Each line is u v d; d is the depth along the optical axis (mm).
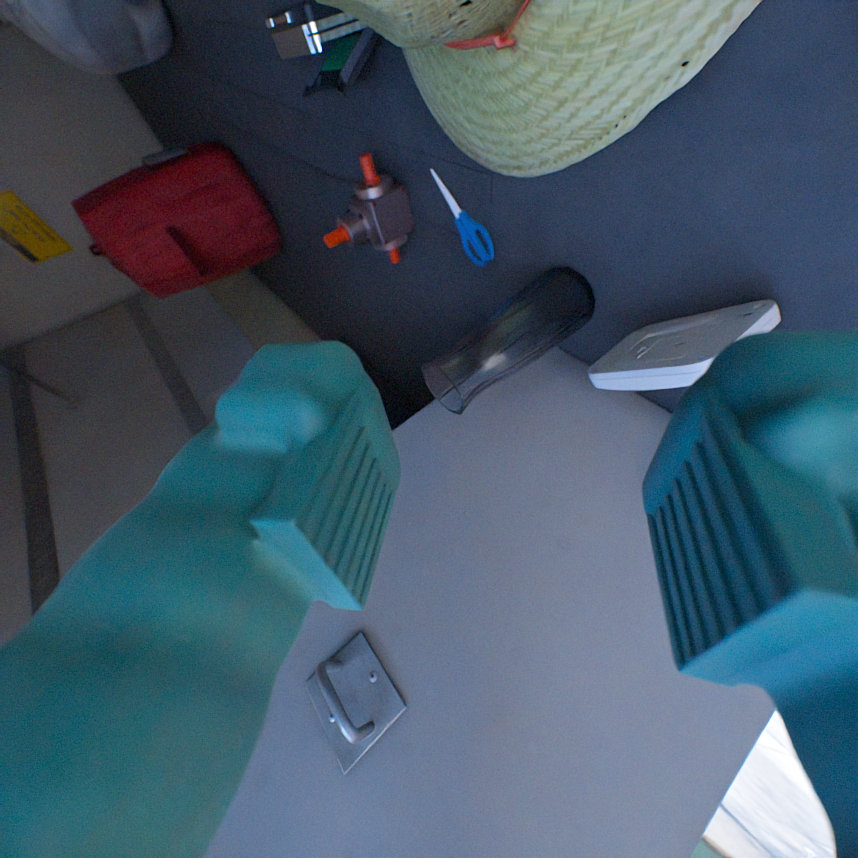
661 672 282
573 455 396
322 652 319
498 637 308
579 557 336
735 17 214
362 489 76
